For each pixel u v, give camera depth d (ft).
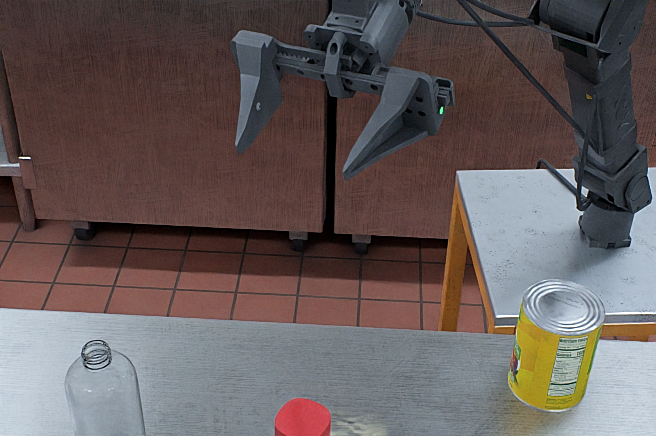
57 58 6.901
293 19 6.618
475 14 2.896
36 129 7.274
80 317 3.370
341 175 7.370
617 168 3.693
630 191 3.755
